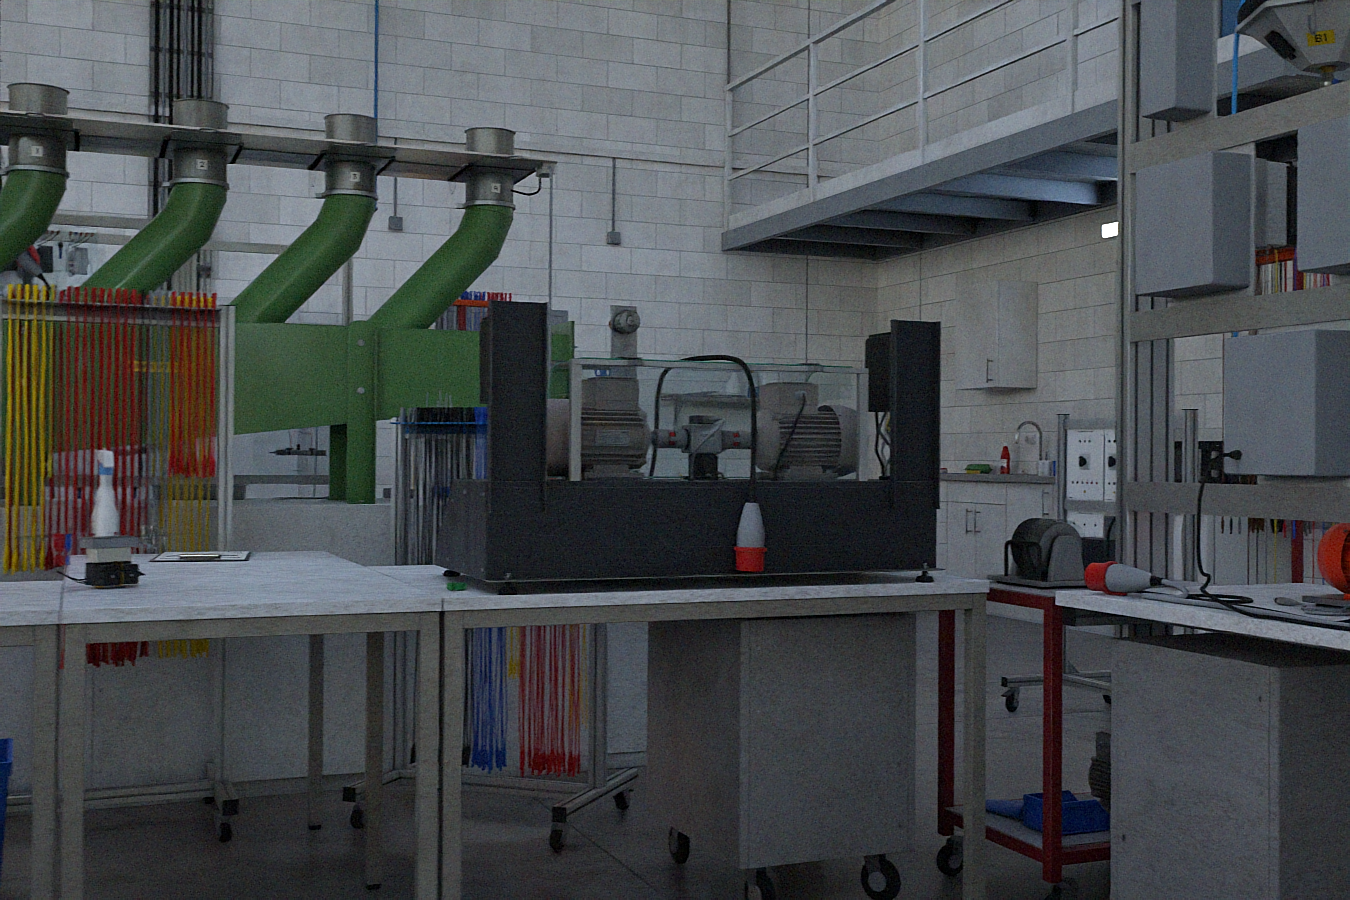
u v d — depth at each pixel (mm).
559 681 4677
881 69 11934
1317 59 2912
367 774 3415
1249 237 2716
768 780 3185
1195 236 2725
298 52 10196
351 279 6345
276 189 10134
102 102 9675
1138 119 3031
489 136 4849
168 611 2529
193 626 2548
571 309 10946
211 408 3968
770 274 11577
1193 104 2794
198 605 2548
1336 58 2895
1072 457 5931
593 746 3971
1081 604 2865
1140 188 2867
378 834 3420
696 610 2910
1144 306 3031
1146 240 2849
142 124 4259
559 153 10916
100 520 3642
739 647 3168
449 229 10596
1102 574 2856
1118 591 2850
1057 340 9753
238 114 10002
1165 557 3059
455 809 2723
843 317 11825
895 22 11737
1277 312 2643
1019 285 9901
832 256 11753
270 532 4339
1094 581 2876
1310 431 2467
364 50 10370
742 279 11484
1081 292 9526
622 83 11110
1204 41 2805
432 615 2708
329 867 3597
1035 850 3208
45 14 9584
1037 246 9967
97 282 4400
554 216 10899
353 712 4428
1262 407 2567
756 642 3175
